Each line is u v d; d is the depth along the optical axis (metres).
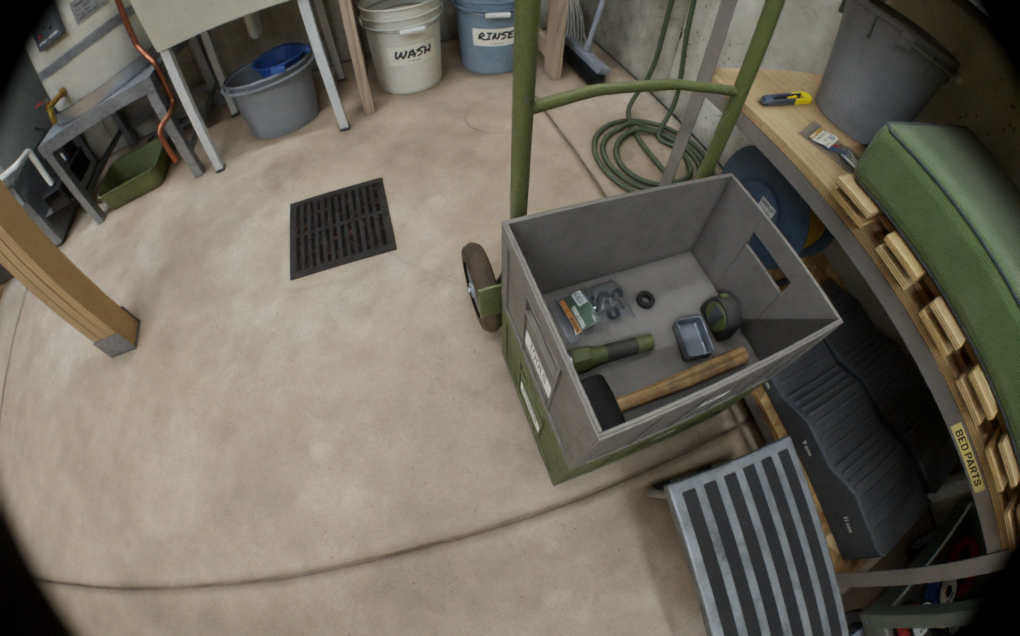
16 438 0.652
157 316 0.925
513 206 0.547
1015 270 0.235
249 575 0.627
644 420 0.402
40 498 0.585
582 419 0.440
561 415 0.531
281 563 0.650
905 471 0.552
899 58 0.397
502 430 0.821
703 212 0.672
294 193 1.165
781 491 0.541
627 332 0.684
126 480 0.684
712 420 0.834
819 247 0.782
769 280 0.590
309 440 0.790
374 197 1.150
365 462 0.775
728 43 1.035
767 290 0.601
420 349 0.909
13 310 0.899
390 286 0.993
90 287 0.709
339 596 0.630
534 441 0.811
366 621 0.609
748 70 0.449
